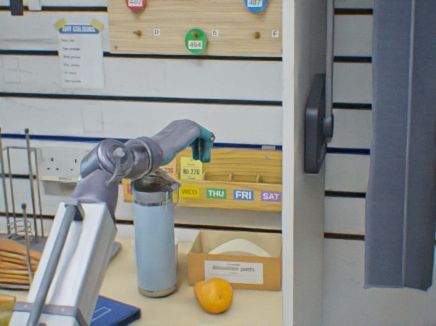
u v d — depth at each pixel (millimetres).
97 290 1286
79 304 1218
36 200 2100
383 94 1281
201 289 1678
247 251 1791
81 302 1225
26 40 1979
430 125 1280
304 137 1518
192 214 2019
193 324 1651
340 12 1819
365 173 1897
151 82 1943
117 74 1955
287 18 1329
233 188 1933
